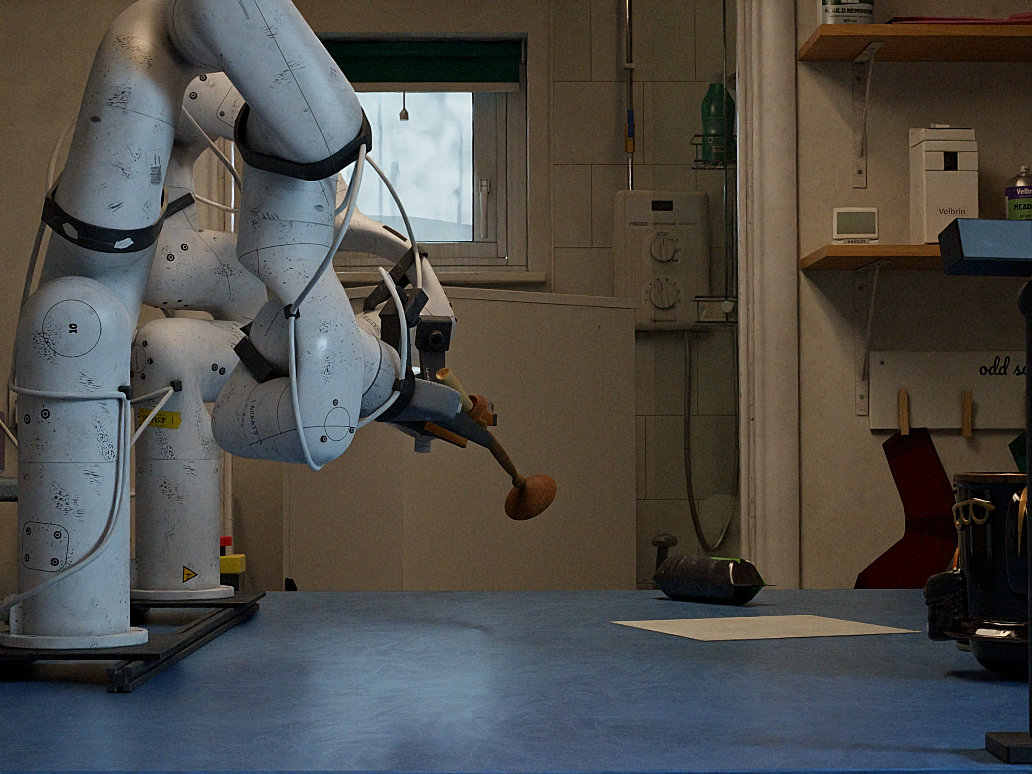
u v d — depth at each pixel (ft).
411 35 16.643
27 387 5.794
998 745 4.212
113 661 6.241
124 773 4.099
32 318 5.760
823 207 11.410
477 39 16.816
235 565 8.881
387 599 8.817
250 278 7.949
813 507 11.354
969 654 6.356
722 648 6.593
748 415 11.461
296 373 6.119
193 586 7.643
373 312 7.778
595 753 4.325
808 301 11.391
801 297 11.391
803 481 11.358
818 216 11.408
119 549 5.843
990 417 11.337
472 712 5.009
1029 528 4.242
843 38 10.797
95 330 5.767
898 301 11.401
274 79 5.765
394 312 6.478
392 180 17.073
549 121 16.507
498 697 5.312
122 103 5.836
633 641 6.848
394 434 12.495
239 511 16.358
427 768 4.128
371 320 7.747
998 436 11.387
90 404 5.781
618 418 13.662
